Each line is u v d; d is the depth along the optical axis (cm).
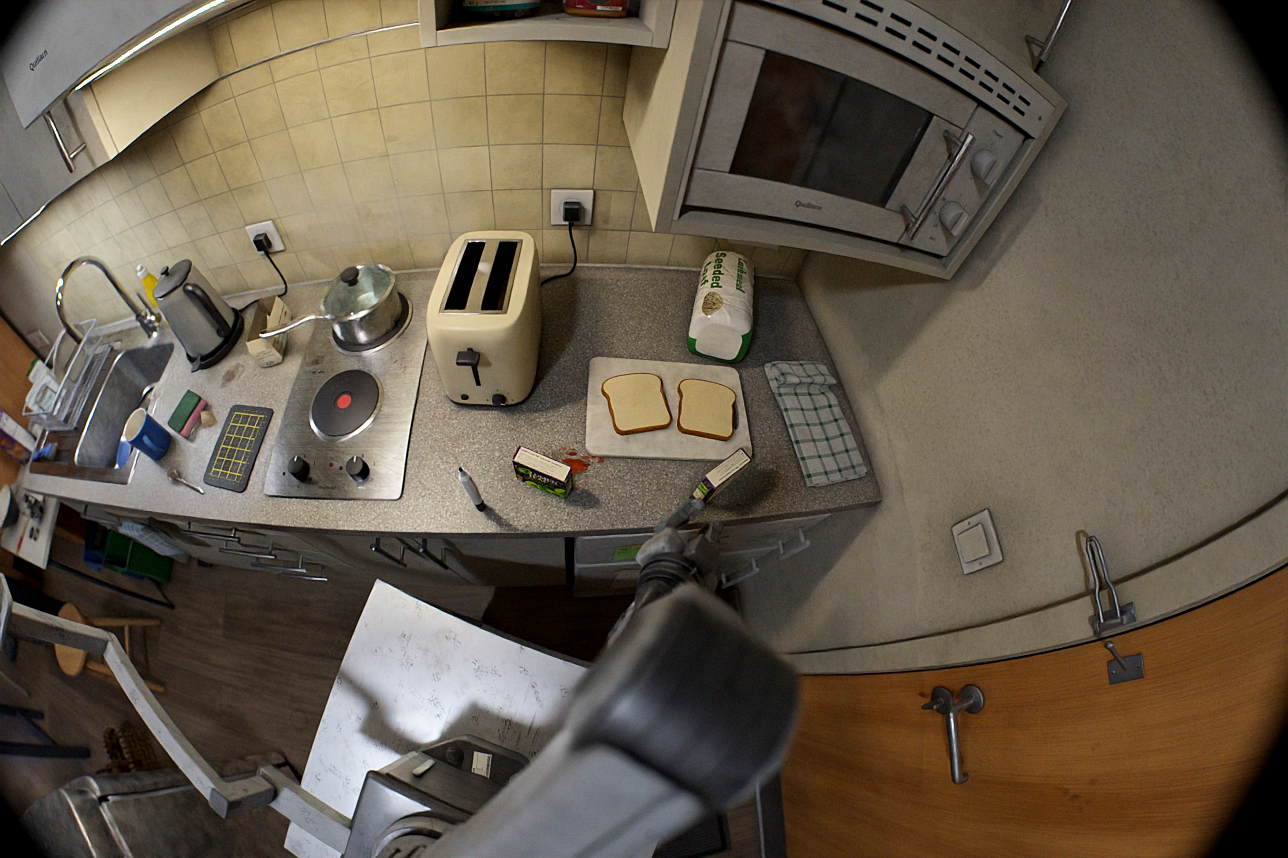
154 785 31.9
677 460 71.8
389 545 78.0
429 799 29.0
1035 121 27.4
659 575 40.6
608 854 9.3
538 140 66.2
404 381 72.2
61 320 35.7
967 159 35.4
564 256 91.2
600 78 57.0
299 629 117.1
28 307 43.8
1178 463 18.5
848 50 26.8
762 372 84.3
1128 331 24.7
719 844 97.7
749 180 40.9
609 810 9.6
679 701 10.2
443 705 50.2
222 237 64.4
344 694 47.6
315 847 32.0
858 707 71.4
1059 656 30.6
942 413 57.9
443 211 76.0
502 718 50.7
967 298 50.6
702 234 46.0
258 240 65.9
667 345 84.5
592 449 69.7
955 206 40.8
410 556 86.7
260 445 61.6
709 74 29.6
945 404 57.2
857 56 27.2
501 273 71.9
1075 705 25.5
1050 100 24.2
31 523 43.1
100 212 41.5
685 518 51.0
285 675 106.7
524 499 65.0
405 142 61.1
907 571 64.3
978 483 50.0
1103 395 29.0
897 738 57.5
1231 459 11.6
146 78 20.8
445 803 30.0
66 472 44.6
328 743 42.8
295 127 51.2
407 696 49.8
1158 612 17.6
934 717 50.2
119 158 35.4
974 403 51.0
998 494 46.0
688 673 10.7
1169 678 13.7
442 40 29.6
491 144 65.4
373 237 77.5
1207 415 14.8
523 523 63.1
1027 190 35.3
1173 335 18.6
